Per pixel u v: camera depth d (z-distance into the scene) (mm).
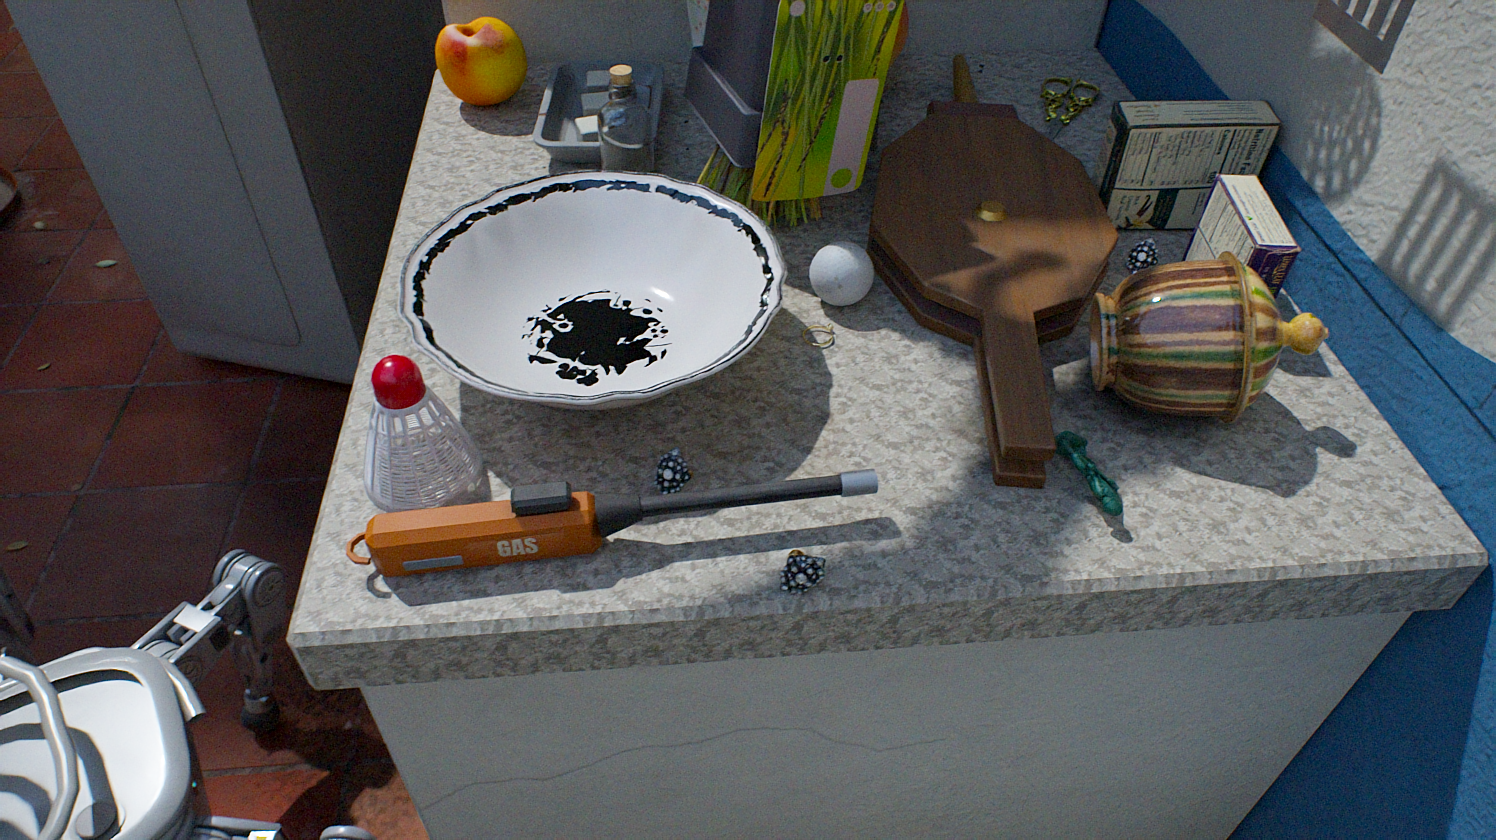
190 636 1137
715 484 573
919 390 631
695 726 618
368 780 1280
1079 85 921
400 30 1629
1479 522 560
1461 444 570
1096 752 693
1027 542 546
